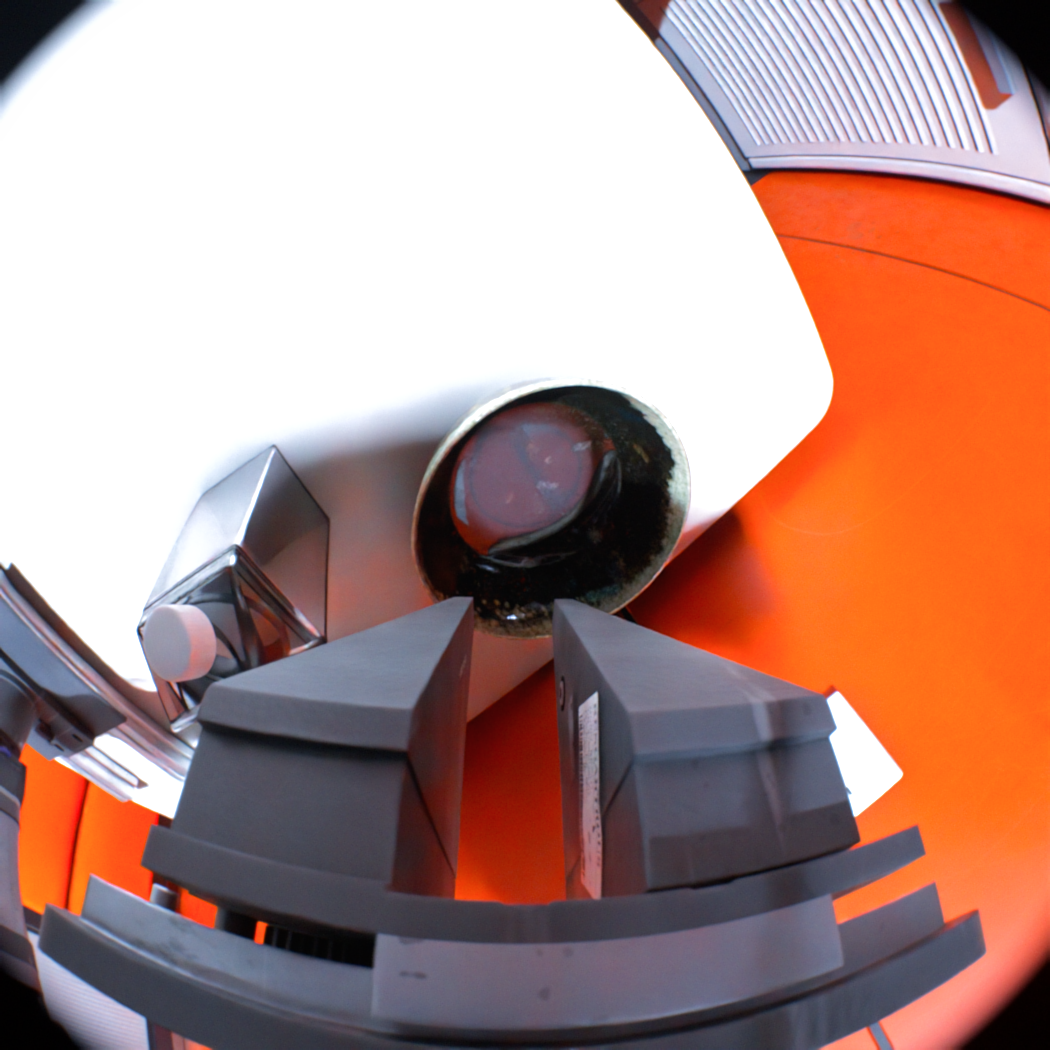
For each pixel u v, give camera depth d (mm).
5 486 231
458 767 97
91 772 356
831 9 321
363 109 202
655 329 325
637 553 351
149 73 138
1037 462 253
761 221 296
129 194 180
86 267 191
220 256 224
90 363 223
